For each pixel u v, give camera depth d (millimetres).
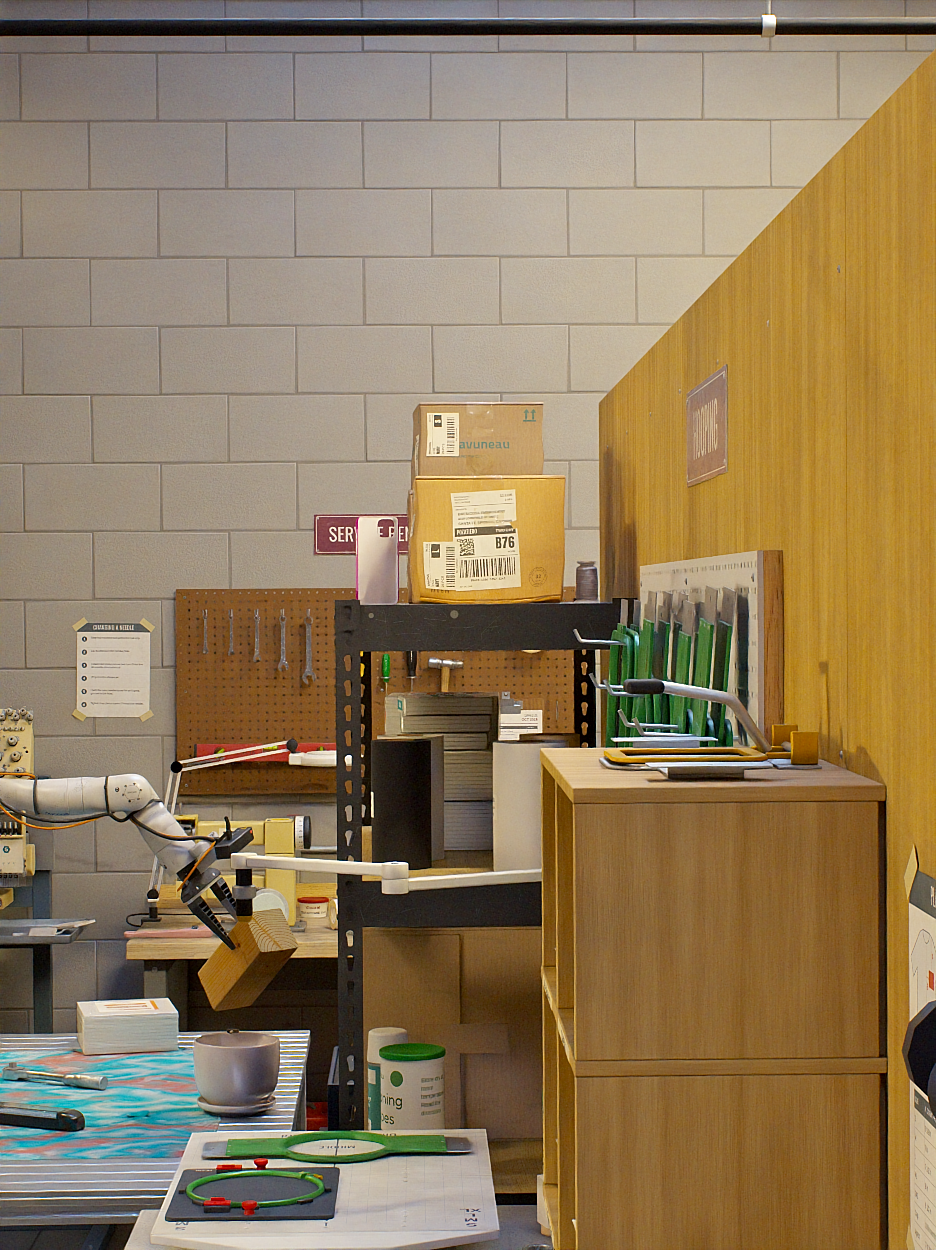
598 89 7369
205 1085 4600
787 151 7385
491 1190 3326
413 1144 3562
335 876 7383
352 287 7361
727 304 2754
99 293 7344
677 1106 1843
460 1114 4126
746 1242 1846
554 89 7367
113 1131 4484
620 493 4198
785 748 2107
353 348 7363
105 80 7335
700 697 2076
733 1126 1844
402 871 3091
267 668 7344
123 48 7334
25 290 7338
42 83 7331
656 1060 1843
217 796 7372
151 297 7348
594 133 7371
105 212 7340
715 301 2863
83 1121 4501
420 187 7362
